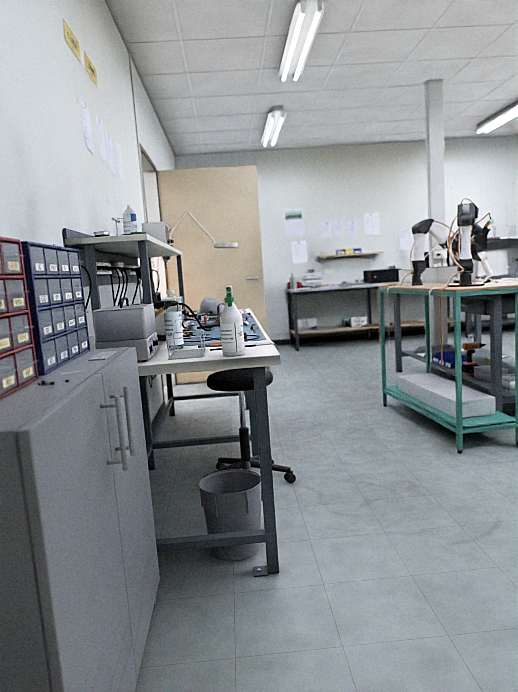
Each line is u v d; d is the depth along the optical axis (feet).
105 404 3.749
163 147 19.173
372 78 15.586
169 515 7.777
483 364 13.850
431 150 16.337
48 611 2.583
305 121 19.577
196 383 17.329
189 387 16.774
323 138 22.359
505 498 7.563
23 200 5.271
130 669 4.045
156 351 6.340
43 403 2.970
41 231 5.720
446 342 17.192
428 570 5.935
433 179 16.460
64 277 4.588
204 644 4.995
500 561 6.012
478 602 5.324
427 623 5.068
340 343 24.127
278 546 6.682
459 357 9.183
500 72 15.842
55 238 6.174
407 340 23.593
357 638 4.931
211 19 11.320
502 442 9.843
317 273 22.630
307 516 7.439
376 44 13.201
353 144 23.846
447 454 9.432
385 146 24.069
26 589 2.557
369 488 8.227
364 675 4.480
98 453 3.613
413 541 6.574
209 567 6.312
